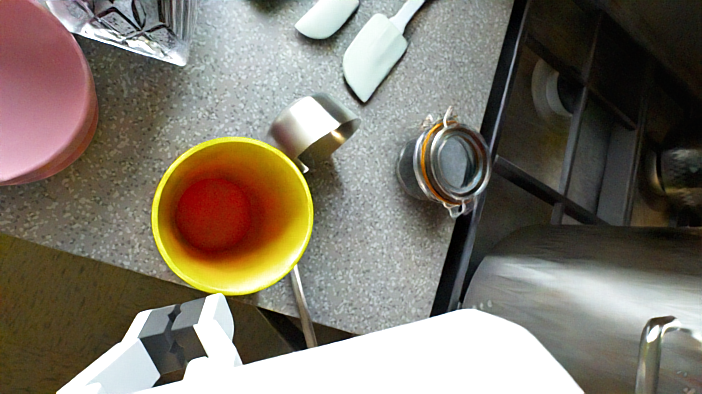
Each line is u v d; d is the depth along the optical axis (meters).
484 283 0.368
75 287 0.988
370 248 0.351
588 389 0.252
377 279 0.352
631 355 0.236
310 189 0.328
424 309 0.374
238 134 0.303
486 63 0.433
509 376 0.067
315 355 0.083
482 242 0.457
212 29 0.299
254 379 0.080
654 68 0.585
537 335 0.296
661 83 0.625
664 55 0.606
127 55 0.271
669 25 0.582
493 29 0.442
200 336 0.109
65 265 0.981
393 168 0.367
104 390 0.099
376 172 0.358
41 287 0.956
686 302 0.228
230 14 0.306
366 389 0.072
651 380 0.193
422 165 0.313
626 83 0.597
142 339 0.116
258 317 1.196
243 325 1.174
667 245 0.273
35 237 0.241
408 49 0.384
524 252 0.361
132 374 0.113
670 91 0.635
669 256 0.261
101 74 0.263
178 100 0.284
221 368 0.095
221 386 0.080
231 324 0.135
